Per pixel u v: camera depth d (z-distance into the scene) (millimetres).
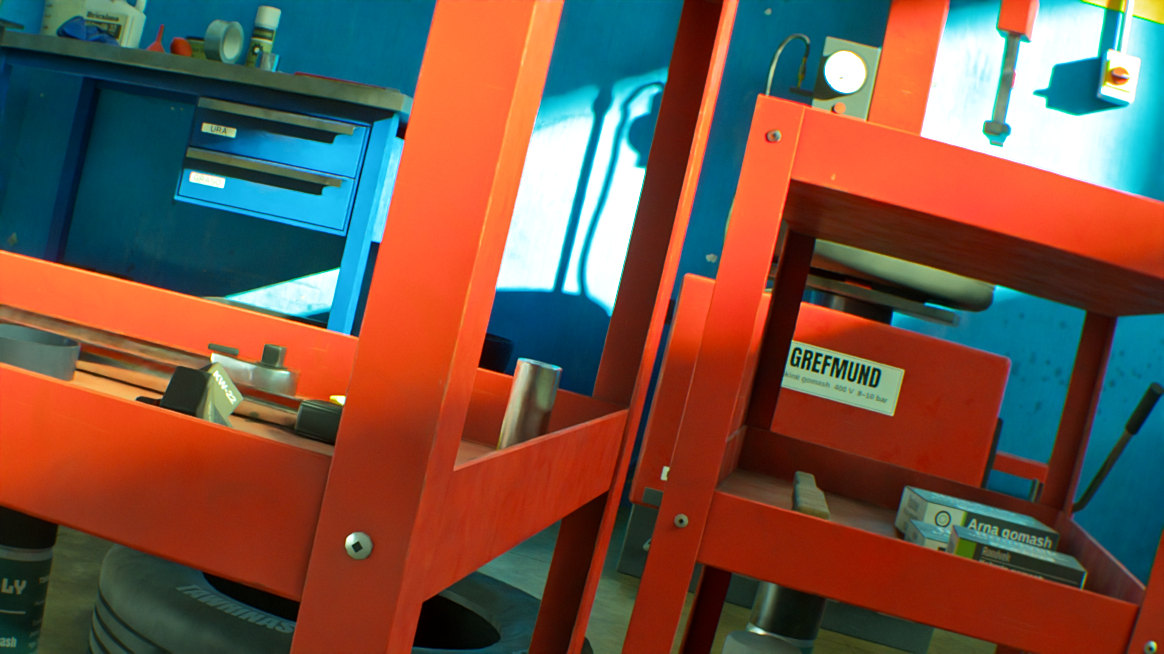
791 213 1346
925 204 985
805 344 2727
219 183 3454
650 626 1064
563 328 3828
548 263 3823
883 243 1416
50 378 546
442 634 1961
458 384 511
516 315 3860
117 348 988
